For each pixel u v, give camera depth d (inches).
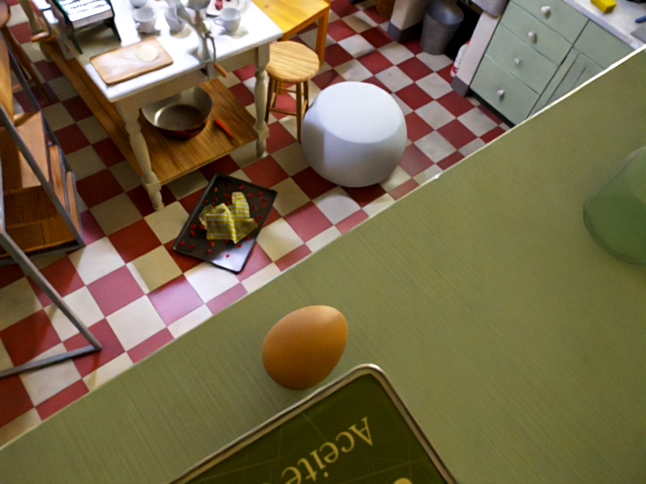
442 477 5.31
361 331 12.45
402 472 5.23
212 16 81.89
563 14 95.91
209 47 77.78
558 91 105.11
